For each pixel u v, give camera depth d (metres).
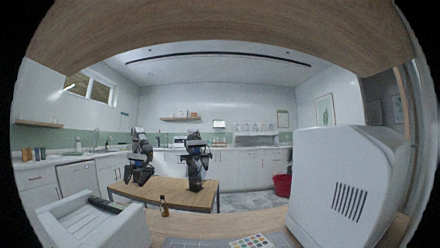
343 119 1.622
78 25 0.062
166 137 2.535
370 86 1.517
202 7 0.132
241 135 2.695
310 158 0.317
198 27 0.176
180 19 0.151
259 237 0.359
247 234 0.391
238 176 2.349
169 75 2.462
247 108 3.018
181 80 2.778
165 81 2.736
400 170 0.084
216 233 0.403
